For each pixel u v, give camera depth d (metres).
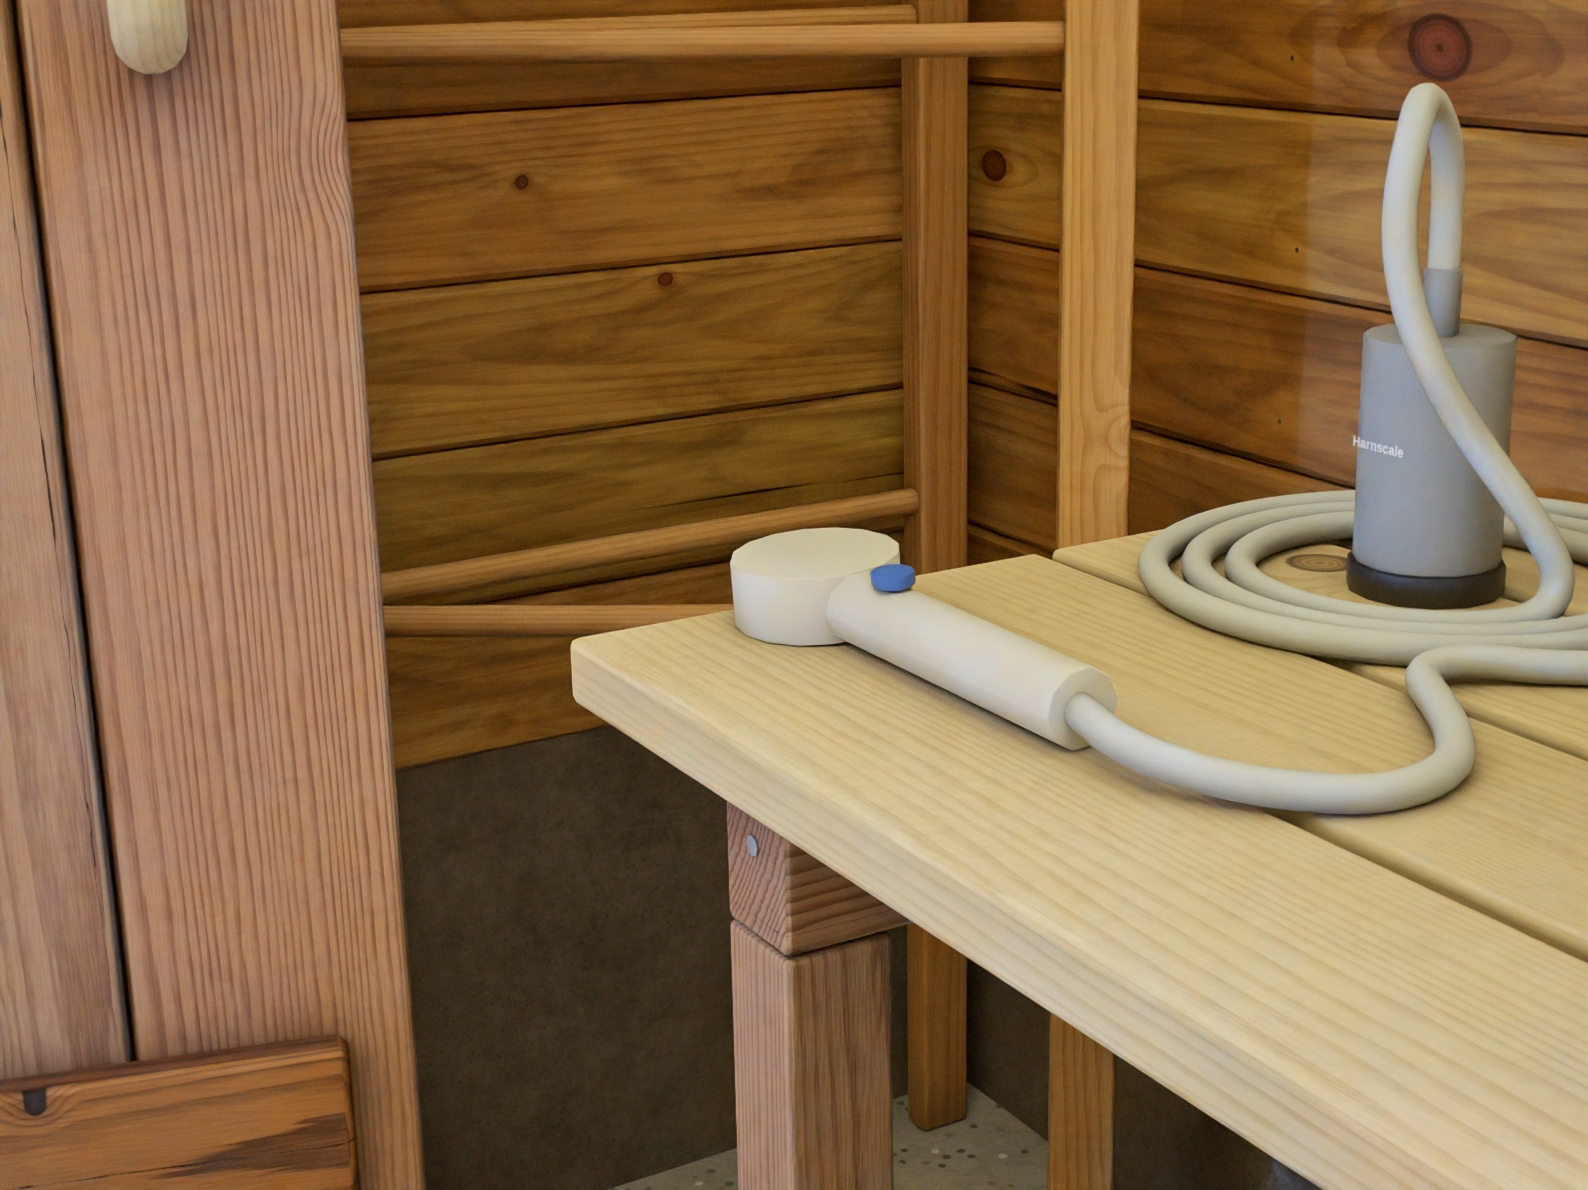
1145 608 0.892
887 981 0.847
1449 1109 0.516
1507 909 0.623
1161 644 0.848
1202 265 1.220
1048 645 0.850
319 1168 0.978
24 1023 0.948
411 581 1.236
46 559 0.899
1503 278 1.040
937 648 0.785
